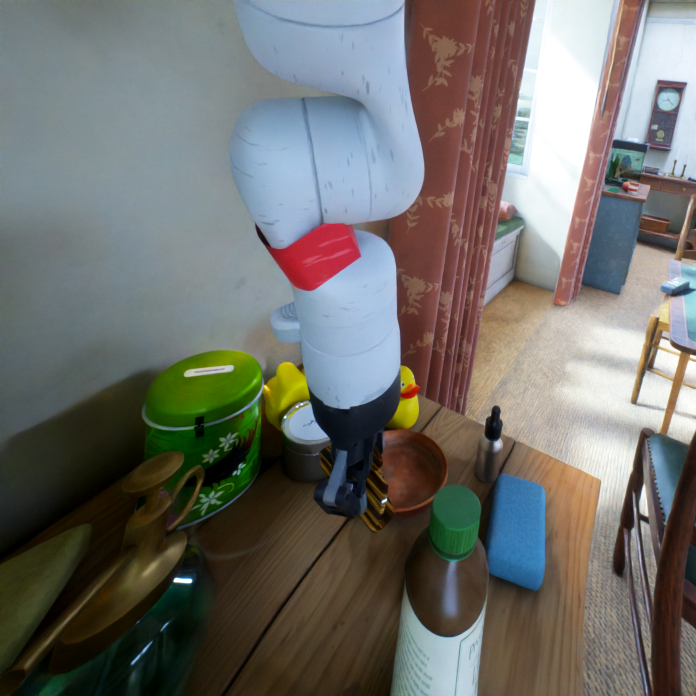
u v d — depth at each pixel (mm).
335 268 247
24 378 430
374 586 407
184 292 519
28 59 387
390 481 507
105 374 471
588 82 2913
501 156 1005
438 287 831
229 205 549
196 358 481
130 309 472
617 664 1125
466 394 1248
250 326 621
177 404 417
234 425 444
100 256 439
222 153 525
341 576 412
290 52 162
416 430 598
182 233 501
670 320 1233
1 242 396
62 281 424
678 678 851
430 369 945
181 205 493
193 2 465
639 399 2104
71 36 400
